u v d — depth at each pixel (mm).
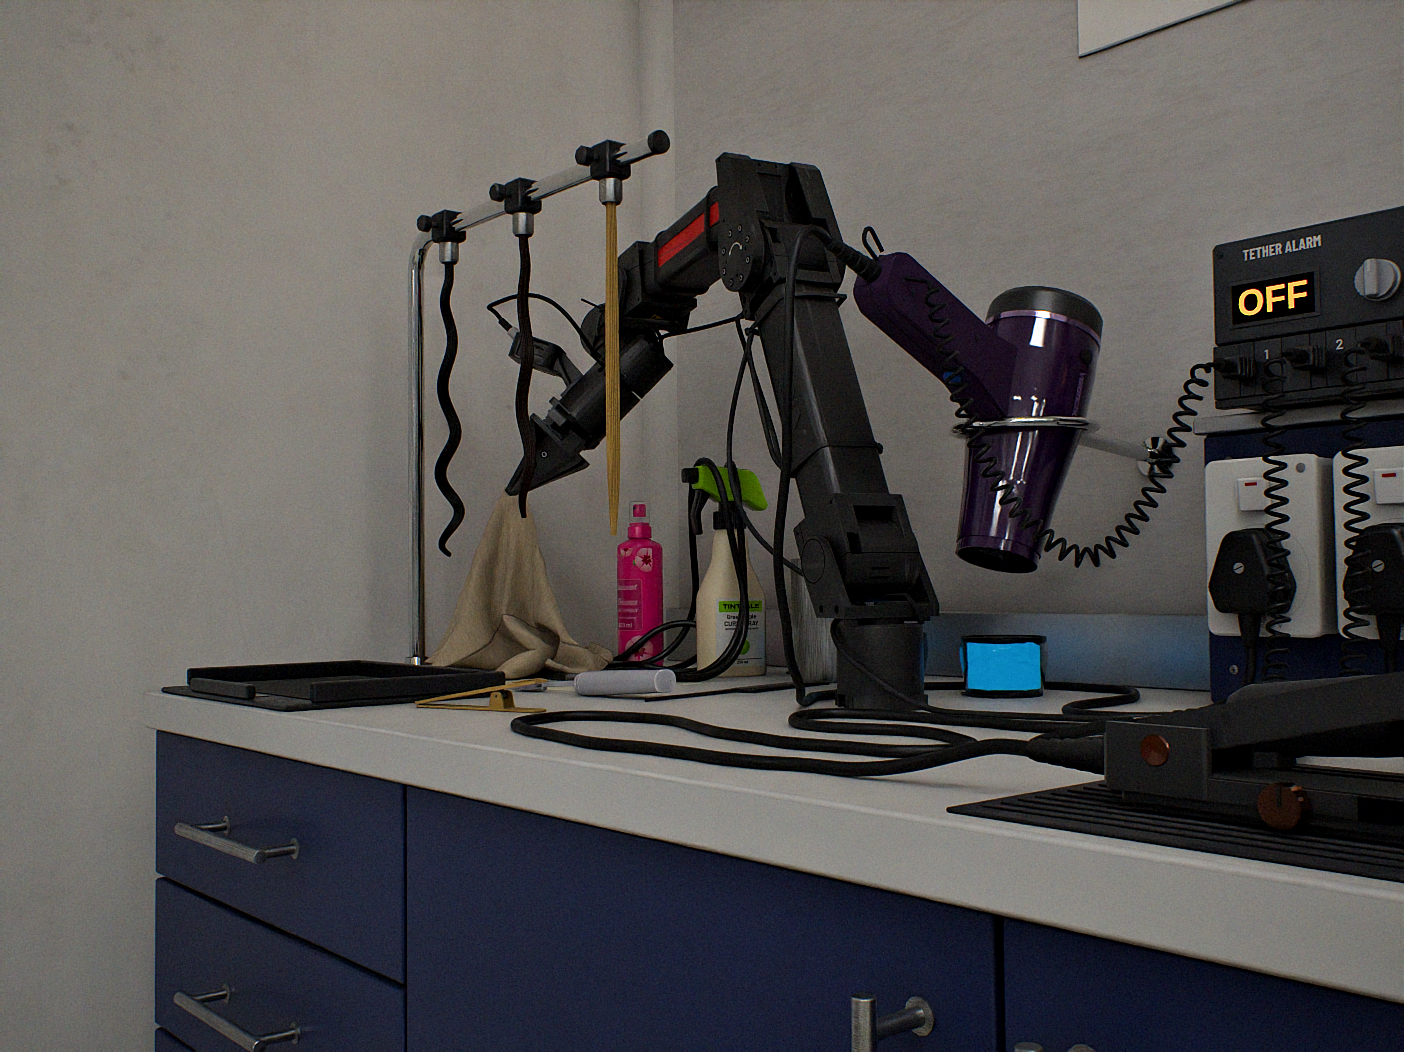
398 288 1472
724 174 1095
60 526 1244
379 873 883
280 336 1385
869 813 544
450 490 1301
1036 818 503
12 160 1230
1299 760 667
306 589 1392
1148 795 504
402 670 1228
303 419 1397
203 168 1341
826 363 1030
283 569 1377
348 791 919
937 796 569
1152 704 969
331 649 1407
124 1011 1263
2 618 1210
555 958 729
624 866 684
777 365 1049
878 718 883
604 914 696
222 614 1336
